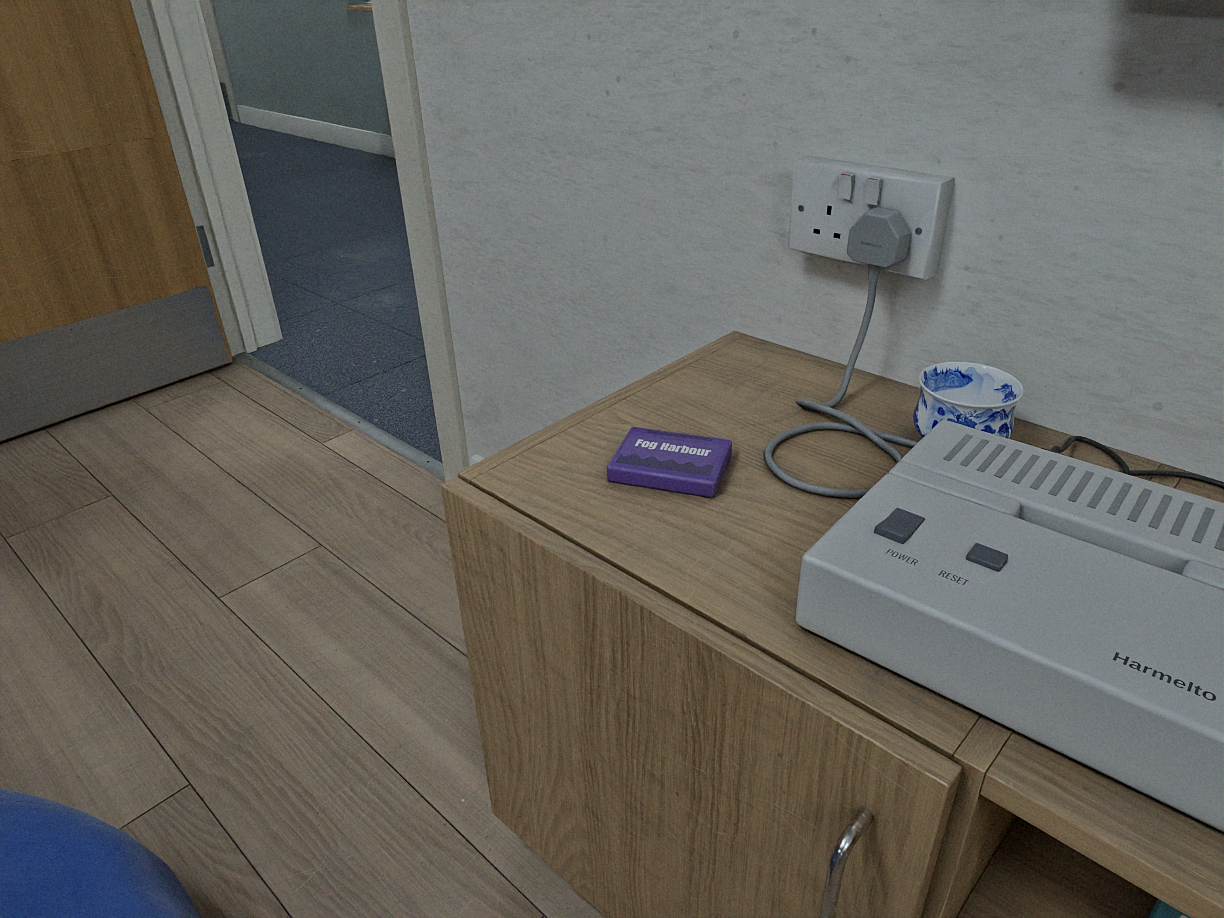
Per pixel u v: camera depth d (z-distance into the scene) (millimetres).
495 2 1031
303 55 4360
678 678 587
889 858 508
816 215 815
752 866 617
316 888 939
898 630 497
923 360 828
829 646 541
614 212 1034
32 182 1693
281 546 1478
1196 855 413
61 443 1811
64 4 1634
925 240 751
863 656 524
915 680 504
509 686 782
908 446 743
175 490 1641
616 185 1014
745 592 587
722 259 948
